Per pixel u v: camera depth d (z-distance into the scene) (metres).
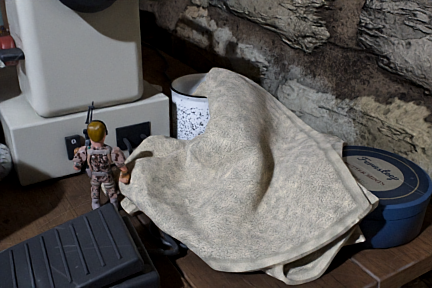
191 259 0.420
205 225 0.427
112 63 0.507
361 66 0.628
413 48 0.533
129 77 0.524
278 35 0.767
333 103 0.668
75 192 0.513
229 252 0.400
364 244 0.434
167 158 0.498
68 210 0.483
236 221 0.427
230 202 0.431
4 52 0.467
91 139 0.438
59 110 0.499
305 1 0.663
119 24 0.494
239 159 0.455
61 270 0.352
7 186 0.521
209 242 0.406
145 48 1.015
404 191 0.436
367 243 0.433
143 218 0.473
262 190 0.448
